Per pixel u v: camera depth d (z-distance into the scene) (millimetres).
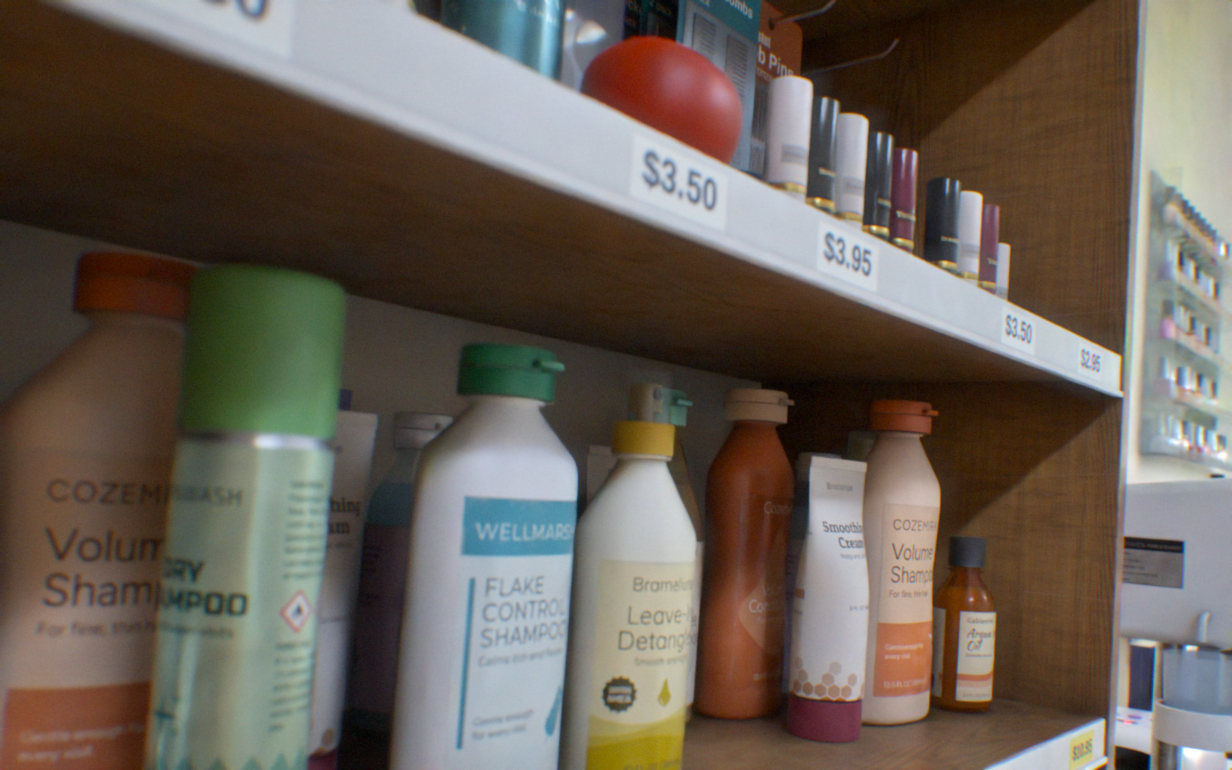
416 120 262
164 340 361
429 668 383
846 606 607
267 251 490
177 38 215
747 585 651
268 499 315
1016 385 793
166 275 352
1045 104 799
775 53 788
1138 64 762
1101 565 745
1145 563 947
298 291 321
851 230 440
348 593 437
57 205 425
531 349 408
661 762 453
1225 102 2469
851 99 901
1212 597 912
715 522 656
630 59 387
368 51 253
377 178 353
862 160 510
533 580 405
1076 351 670
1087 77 781
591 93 394
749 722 641
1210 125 2352
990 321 559
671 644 457
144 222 446
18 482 331
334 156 331
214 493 312
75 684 334
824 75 920
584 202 366
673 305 562
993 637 724
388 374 621
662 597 453
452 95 273
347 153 327
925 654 682
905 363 733
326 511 335
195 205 409
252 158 339
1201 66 2275
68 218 448
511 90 289
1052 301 782
